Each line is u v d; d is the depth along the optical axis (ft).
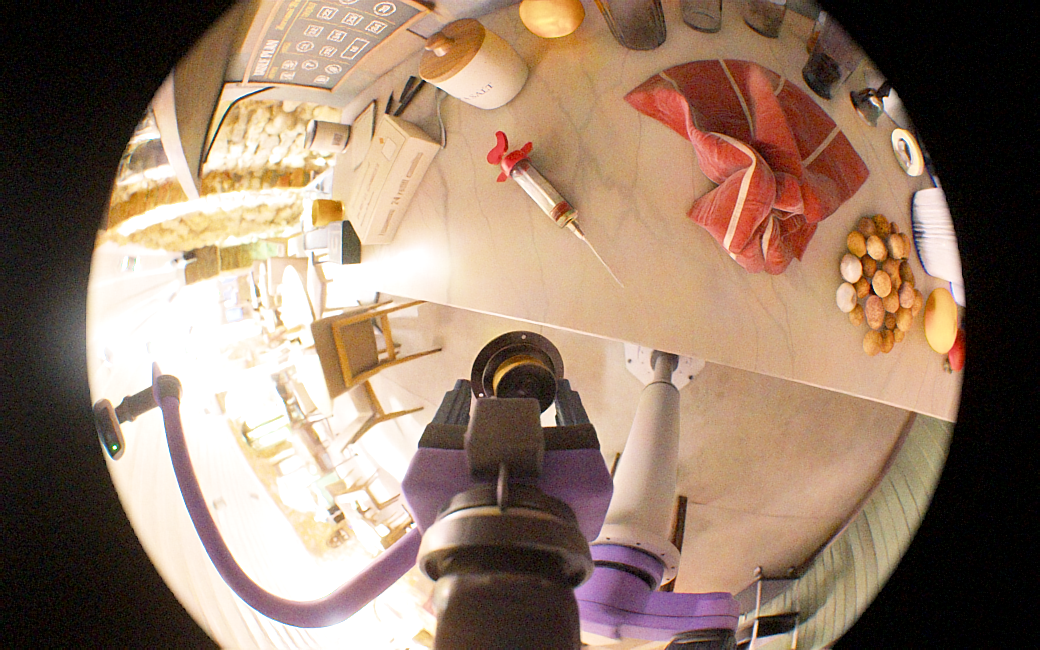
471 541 0.213
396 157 0.990
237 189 2.152
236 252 10.361
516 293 1.088
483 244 1.108
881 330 0.343
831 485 2.090
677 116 0.578
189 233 3.843
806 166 0.410
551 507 0.283
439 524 0.251
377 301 6.737
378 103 1.248
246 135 1.326
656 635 0.449
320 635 3.504
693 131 0.511
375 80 1.206
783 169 0.402
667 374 2.535
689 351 0.801
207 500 3.407
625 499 1.082
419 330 6.203
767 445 2.890
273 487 14.831
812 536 2.212
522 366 0.644
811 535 2.235
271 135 1.586
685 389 3.499
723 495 3.411
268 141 1.701
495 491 0.290
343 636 5.275
